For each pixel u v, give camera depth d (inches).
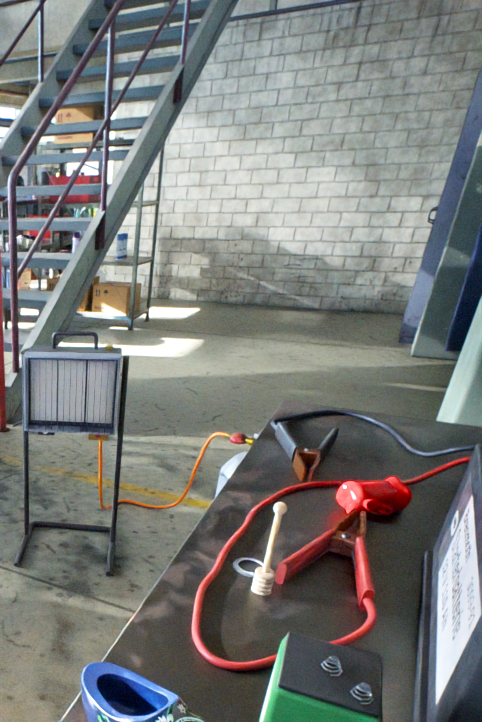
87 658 70.07
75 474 113.46
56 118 202.45
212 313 237.40
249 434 127.62
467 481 23.54
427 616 23.12
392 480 30.59
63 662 69.63
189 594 25.61
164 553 88.84
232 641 22.96
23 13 330.17
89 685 18.77
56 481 111.13
